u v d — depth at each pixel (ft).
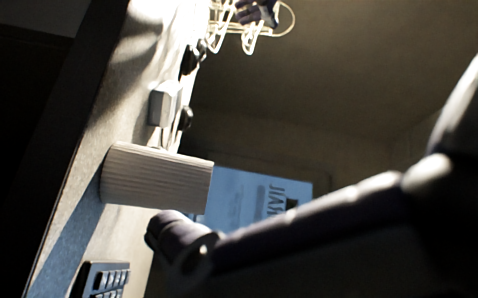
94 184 0.923
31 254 0.655
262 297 0.177
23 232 0.668
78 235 0.870
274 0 1.821
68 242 0.808
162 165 1.006
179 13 1.772
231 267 0.190
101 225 1.067
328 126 8.881
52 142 0.748
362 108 7.792
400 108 7.564
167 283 0.222
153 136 1.709
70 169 0.743
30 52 0.993
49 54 0.991
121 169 0.968
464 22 5.026
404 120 8.042
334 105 7.839
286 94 7.673
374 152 9.139
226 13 5.551
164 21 1.433
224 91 7.918
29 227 0.673
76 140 0.759
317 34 5.724
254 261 0.180
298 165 8.529
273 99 7.961
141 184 0.979
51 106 0.779
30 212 0.684
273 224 0.187
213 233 0.234
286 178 8.433
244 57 6.599
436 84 6.555
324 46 5.984
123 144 1.029
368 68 6.391
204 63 6.967
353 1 4.965
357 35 5.613
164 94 1.439
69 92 0.801
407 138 8.399
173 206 1.016
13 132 1.725
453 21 5.040
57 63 1.033
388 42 5.664
